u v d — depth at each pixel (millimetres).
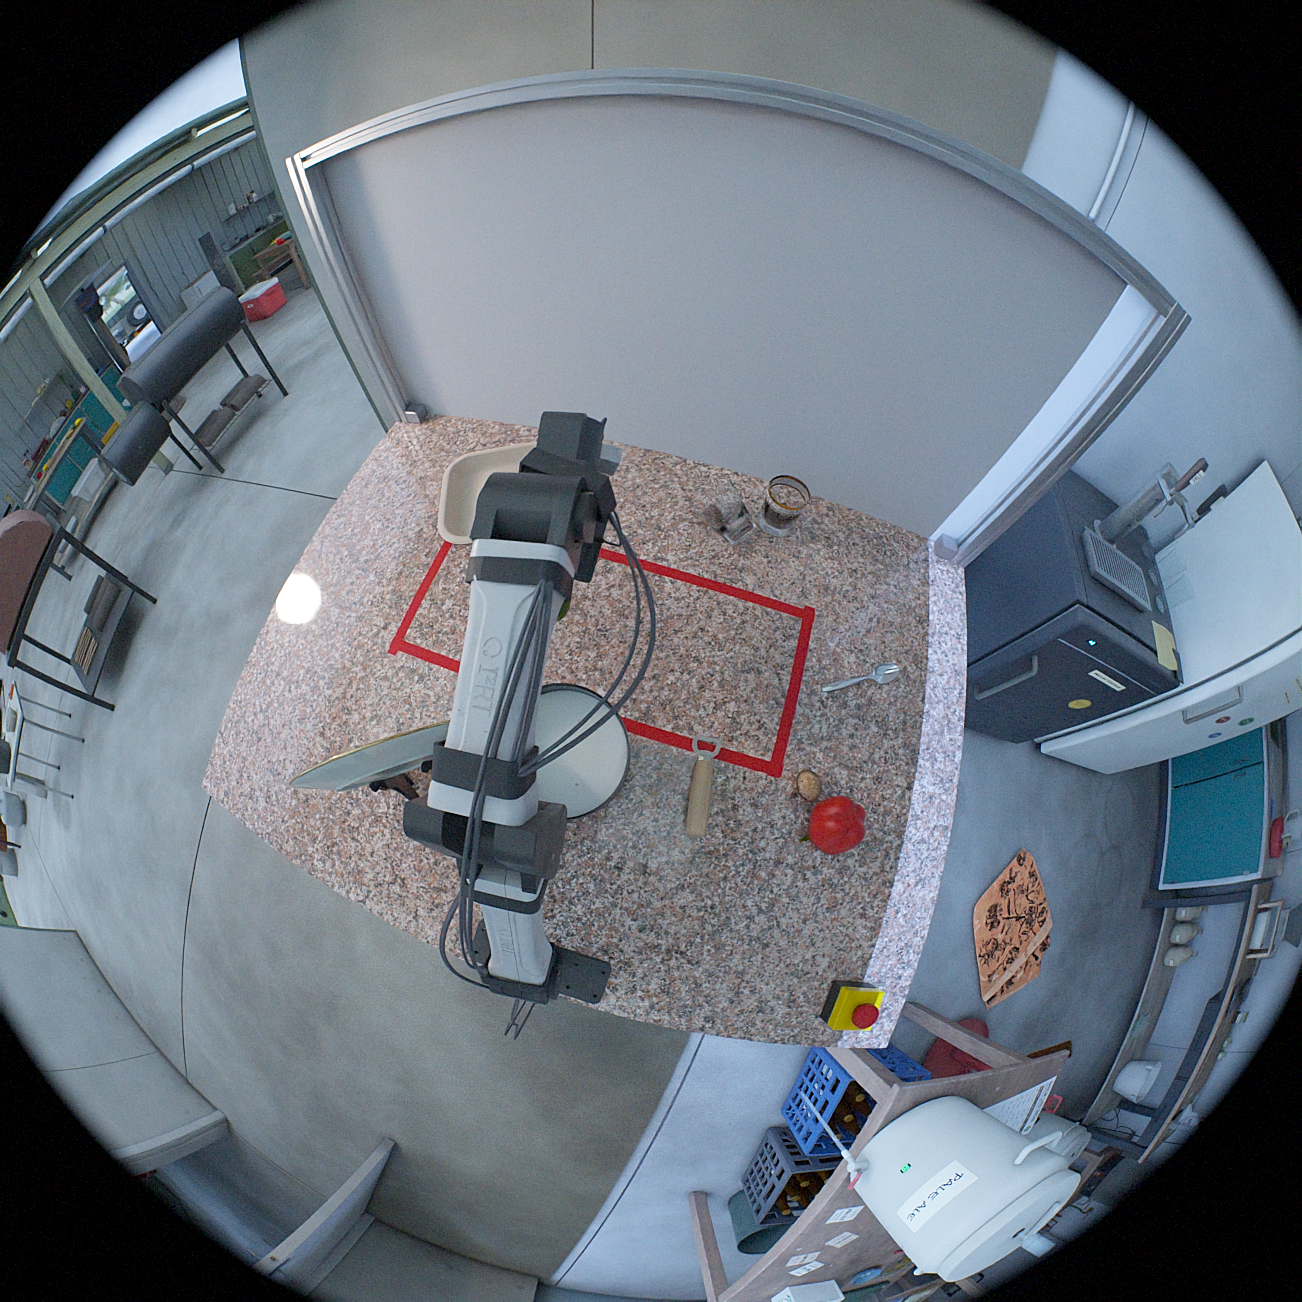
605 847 593
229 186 1891
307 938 1156
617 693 675
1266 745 559
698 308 537
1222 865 642
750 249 424
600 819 607
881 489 742
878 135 208
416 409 861
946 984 1141
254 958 1079
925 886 566
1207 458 495
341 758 359
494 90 209
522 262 511
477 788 246
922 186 249
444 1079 998
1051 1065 423
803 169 292
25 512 631
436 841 247
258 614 1626
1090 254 189
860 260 383
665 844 597
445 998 1134
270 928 1145
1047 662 885
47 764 1047
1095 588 732
